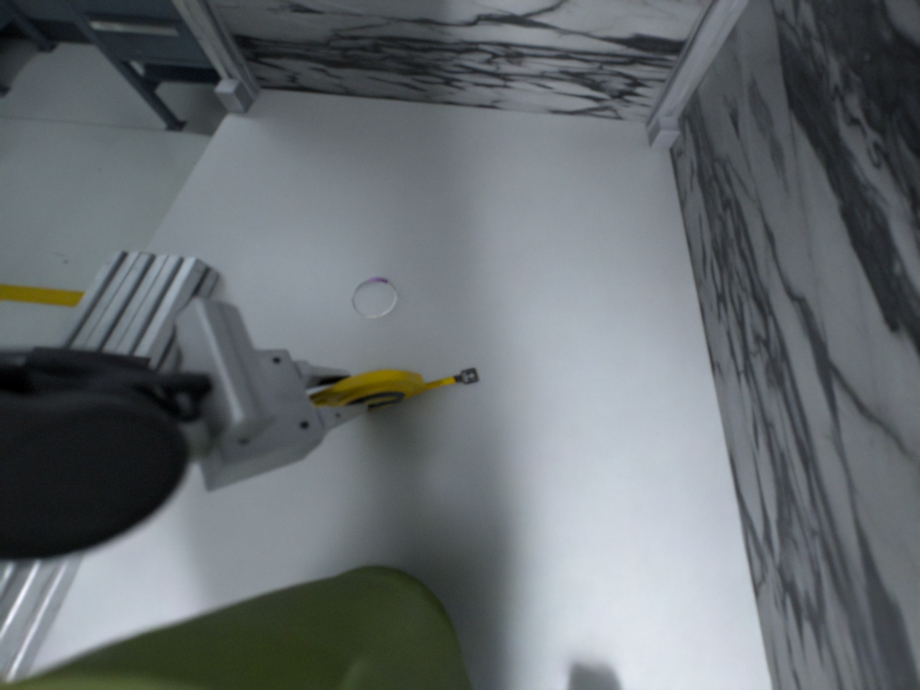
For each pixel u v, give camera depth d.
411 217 0.499
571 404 0.394
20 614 0.278
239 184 0.517
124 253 0.417
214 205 0.499
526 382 0.403
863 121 0.268
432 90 0.584
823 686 0.258
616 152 0.567
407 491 0.353
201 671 0.092
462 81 0.565
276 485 0.352
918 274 0.225
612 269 0.472
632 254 0.483
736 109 0.416
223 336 0.181
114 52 1.333
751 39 0.402
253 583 0.318
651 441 0.379
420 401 0.391
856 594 0.242
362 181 0.526
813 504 0.278
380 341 0.419
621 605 0.319
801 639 0.277
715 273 0.425
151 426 0.131
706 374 0.413
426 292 0.449
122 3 1.176
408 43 0.521
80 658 0.103
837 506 0.260
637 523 0.346
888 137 0.250
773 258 0.341
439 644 0.188
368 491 0.352
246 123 0.572
